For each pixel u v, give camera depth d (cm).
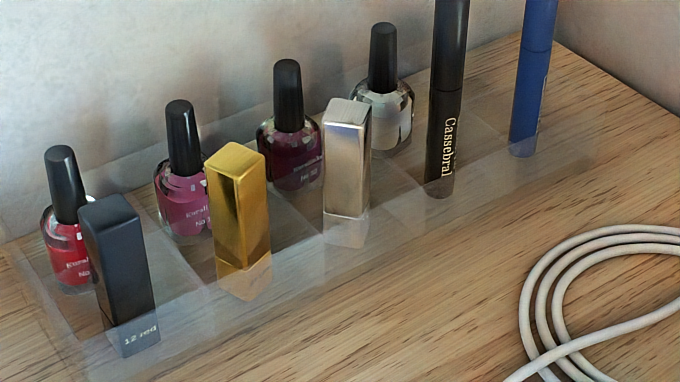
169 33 51.0
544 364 44.1
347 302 48.1
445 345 46.1
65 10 46.9
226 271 47.1
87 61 49.1
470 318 47.3
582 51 67.8
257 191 44.3
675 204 53.3
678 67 61.4
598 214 52.8
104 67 49.9
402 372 44.9
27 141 49.6
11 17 45.5
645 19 62.1
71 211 45.7
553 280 48.8
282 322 47.2
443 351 45.8
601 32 65.7
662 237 50.8
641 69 64.0
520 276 49.4
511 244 51.1
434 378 44.7
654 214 52.8
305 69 57.9
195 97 54.3
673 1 59.8
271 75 56.6
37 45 47.0
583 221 52.4
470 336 46.5
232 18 52.9
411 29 61.3
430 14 61.6
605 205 53.3
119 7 48.5
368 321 47.2
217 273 47.8
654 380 44.5
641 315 47.4
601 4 64.7
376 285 49.0
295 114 50.7
